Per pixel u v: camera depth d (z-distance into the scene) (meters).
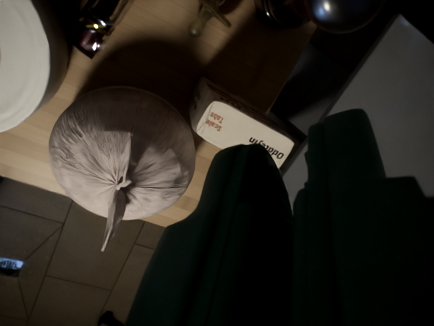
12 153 0.333
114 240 1.358
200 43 0.313
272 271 0.057
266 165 0.072
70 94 0.316
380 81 0.363
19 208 1.225
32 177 0.348
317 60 1.131
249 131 0.251
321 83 1.172
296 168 0.399
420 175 0.434
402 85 0.370
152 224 1.351
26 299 1.428
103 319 1.501
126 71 0.314
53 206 1.243
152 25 0.300
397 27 0.339
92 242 1.345
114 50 0.304
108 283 1.459
